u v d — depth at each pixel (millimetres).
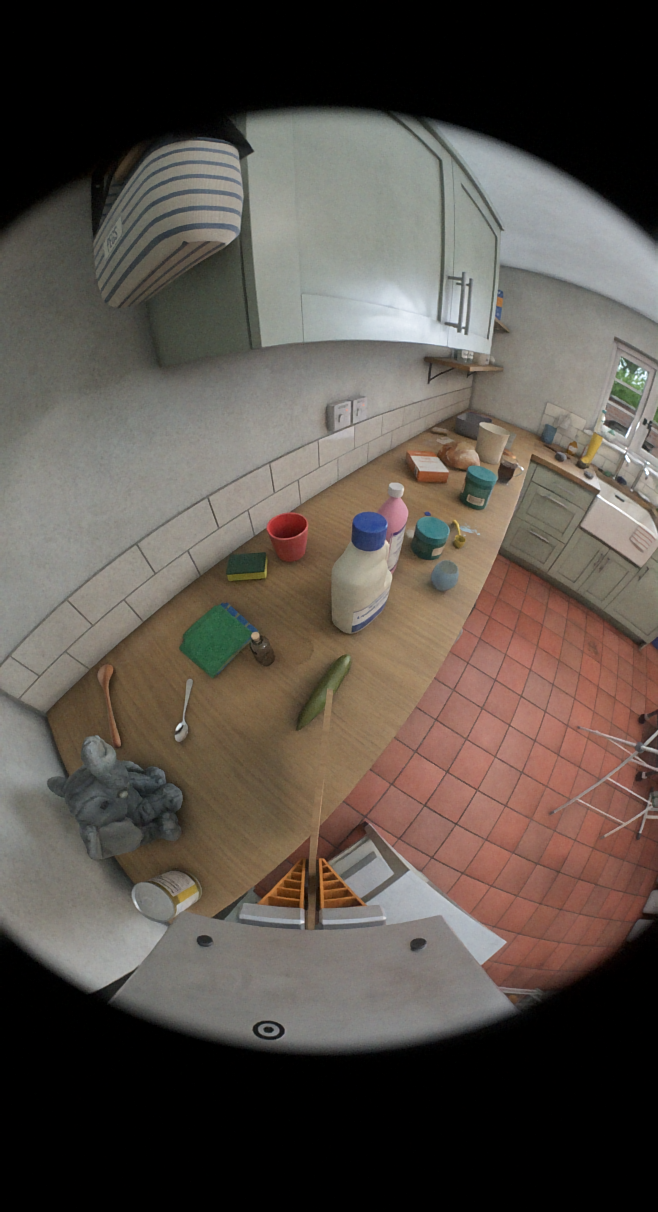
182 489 555
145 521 519
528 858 662
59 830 214
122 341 277
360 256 214
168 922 195
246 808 369
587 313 681
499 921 450
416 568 712
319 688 487
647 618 1145
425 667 536
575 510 1299
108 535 460
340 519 852
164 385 391
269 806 373
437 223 218
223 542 724
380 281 267
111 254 81
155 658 560
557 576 1647
